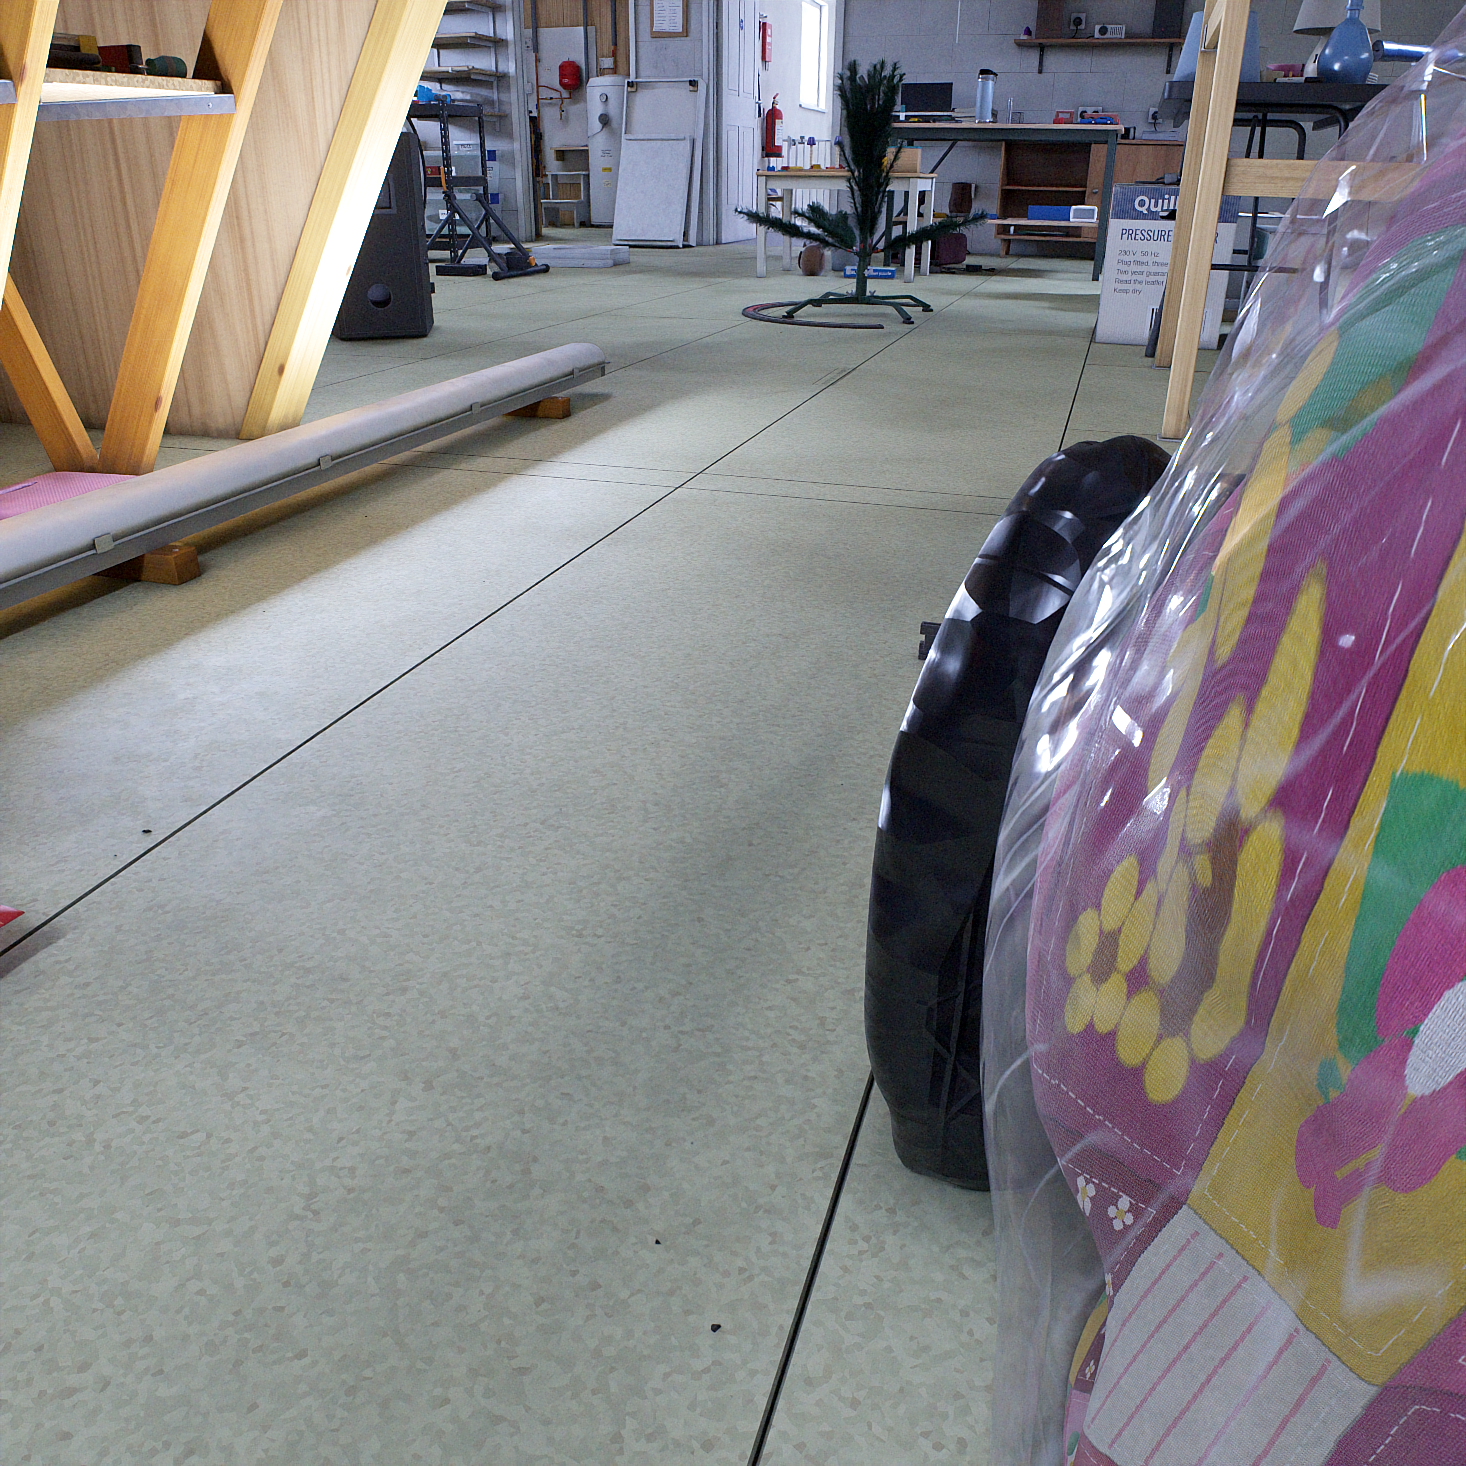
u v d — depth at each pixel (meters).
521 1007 0.757
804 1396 0.515
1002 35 7.463
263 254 2.163
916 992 0.550
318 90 2.001
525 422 2.496
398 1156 0.640
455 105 6.517
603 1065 0.709
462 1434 0.497
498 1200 0.614
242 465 1.658
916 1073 0.572
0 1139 0.645
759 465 2.143
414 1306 0.554
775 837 0.952
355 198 2.099
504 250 6.799
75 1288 0.558
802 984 0.781
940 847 0.518
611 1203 0.613
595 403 2.702
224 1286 0.562
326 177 2.055
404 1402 0.509
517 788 1.024
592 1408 0.509
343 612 1.425
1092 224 5.945
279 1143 0.647
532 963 0.799
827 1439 0.496
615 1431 0.499
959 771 0.503
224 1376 0.518
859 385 2.956
